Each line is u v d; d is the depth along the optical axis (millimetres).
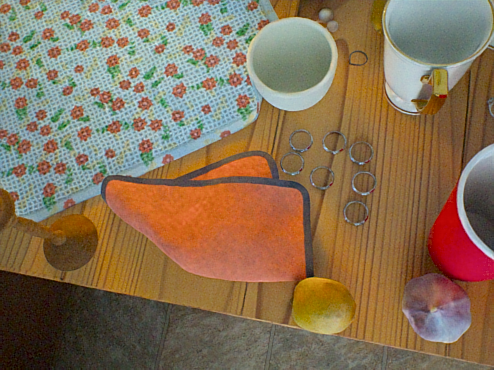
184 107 557
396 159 510
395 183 503
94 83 582
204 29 582
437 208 491
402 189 501
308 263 479
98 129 564
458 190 330
